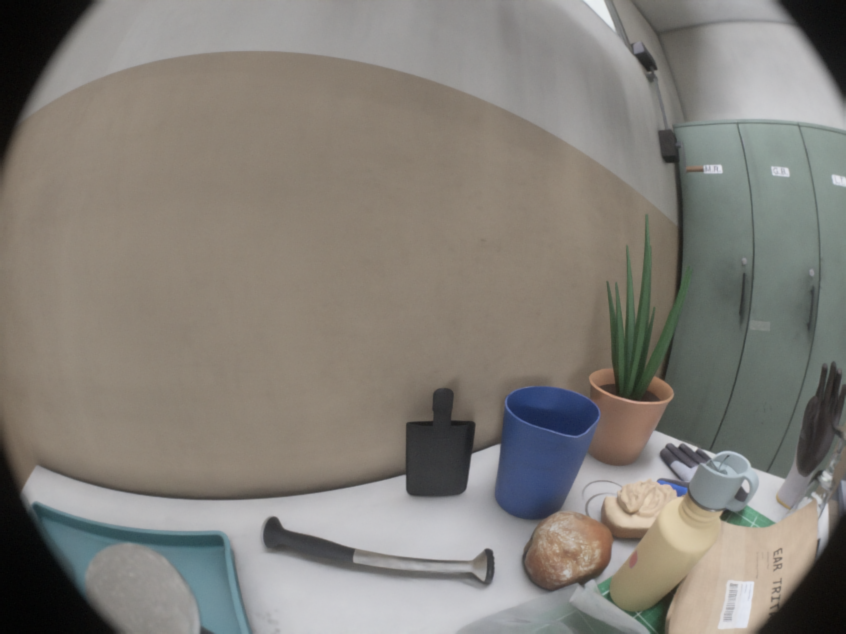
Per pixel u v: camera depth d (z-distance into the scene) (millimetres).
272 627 101
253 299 262
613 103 557
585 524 204
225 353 252
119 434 171
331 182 284
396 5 261
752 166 523
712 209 747
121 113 123
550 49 418
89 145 105
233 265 246
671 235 859
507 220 411
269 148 242
